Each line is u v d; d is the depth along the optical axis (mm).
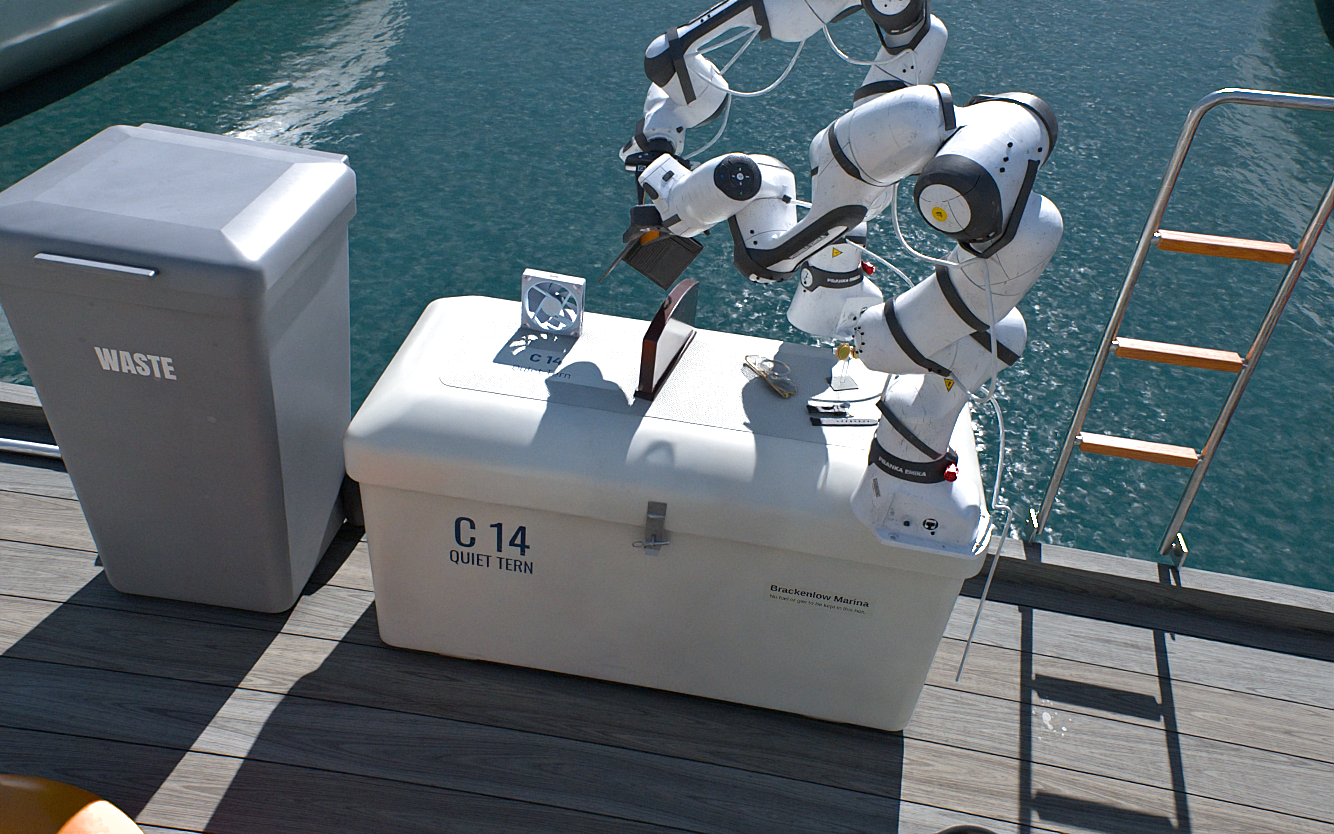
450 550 2113
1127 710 2386
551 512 2023
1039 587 2669
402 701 2220
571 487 1963
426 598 2196
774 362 2188
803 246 1611
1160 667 2498
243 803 2018
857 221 1558
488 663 2317
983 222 1361
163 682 2218
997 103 1421
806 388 2142
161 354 1964
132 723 2138
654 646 2188
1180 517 2624
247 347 1933
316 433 2290
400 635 2268
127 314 1921
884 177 1481
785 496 1938
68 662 2243
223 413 2028
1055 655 2493
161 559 2288
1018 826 2125
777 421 2041
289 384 2094
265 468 2106
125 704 2172
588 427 1984
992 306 1435
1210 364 2398
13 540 2503
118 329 1944
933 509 1761
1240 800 2234
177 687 2211
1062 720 2344
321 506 2413
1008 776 2214
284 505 2196
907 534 1793
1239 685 2481
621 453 1965
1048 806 2169
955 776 2200
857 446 1999
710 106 2161
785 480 1947
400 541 2116
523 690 2266
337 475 2476
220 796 2027
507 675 2294
